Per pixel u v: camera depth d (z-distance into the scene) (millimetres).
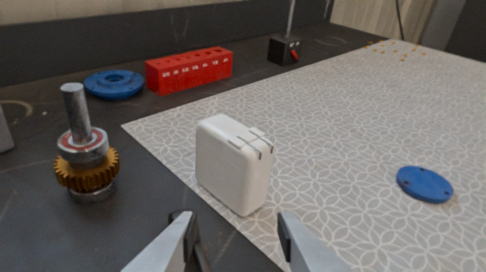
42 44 571
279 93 618
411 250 328
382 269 307
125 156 424
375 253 322
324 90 645
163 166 413
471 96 674
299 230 143
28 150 420
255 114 542
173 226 149
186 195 372
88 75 626
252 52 812
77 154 314
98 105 532
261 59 774
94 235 317
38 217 330
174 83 582
